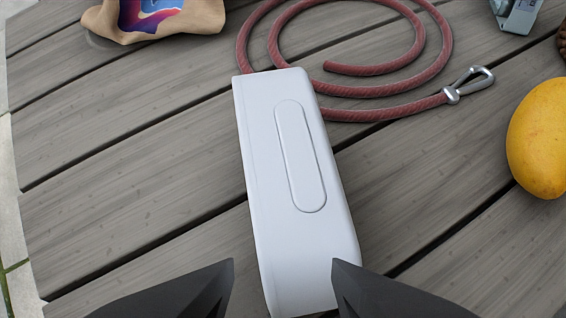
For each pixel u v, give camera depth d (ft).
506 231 0.778
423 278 0.734
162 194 0.843
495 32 1.131
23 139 0.935
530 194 0.823
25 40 1.170
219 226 0.802
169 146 0.910
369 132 0.952
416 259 0.827
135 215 0.817
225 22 1.149
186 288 0.330
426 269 0.743
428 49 1.077
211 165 0.880
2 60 4.219
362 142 0.907
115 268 0.791
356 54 1.063
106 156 0.899
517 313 0.681
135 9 1.133
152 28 1.051
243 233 0.794
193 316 0.303
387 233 0.787
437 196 0.828
